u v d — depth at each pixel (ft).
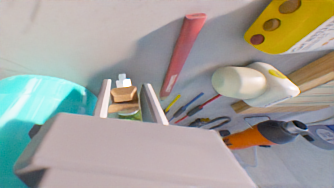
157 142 0.178
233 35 0.348
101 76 0.480
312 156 1.560
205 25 0.320
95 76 0.479
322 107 0.701
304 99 0.587
